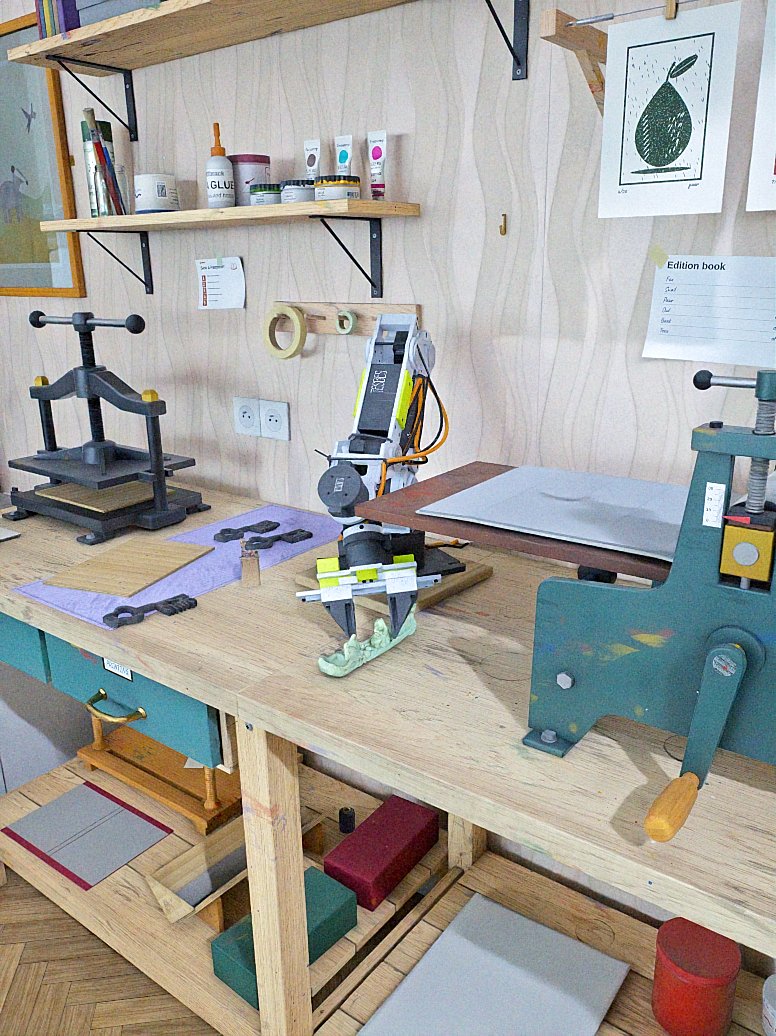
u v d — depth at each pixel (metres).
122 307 2.016
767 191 0.899
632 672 0.831
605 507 0.998
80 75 1.895
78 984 1.652
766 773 0.855
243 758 1.119
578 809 0.805
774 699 0.750
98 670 1.290
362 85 1.449
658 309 1.234
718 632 0.759
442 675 1.069
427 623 1.223
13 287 2.250
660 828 0.711
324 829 1.756
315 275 1.622
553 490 1.075
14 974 1.678
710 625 0.769
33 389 1.814
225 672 1.087
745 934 0.684
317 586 1.348
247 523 1.706
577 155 1.252
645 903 1.522
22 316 2.297
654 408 1.278
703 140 0.925
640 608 0.808
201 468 1.988
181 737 1.192
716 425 0.721
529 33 1.249
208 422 1.929
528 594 1.323
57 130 1.961
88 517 1.618
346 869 1.540
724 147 0.914
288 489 1.822
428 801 0.872
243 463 1.891
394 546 1.326
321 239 1.590
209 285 1.808
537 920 1.505
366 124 1.464
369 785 1.907
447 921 1.506
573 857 0.773
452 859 1.676
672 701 0.812
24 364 2.354
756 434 0.694
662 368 1.255
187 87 1.703
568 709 0.890
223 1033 1.389
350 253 1.459
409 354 1.260
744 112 1.103
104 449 1.723
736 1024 1.300
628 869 0.739
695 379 0.720
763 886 0.702
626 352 1.283
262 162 1.522
